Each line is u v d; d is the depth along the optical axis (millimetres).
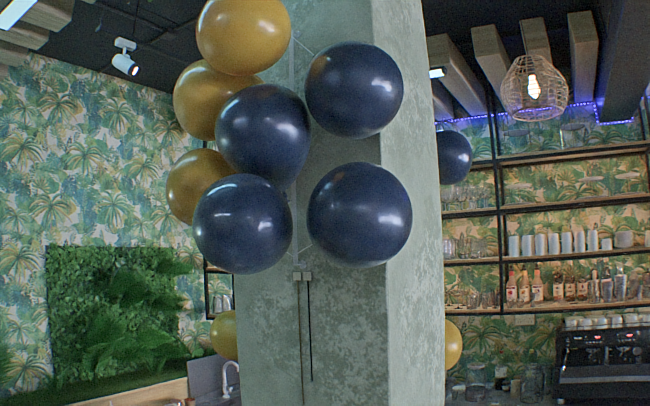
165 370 3021
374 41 1029
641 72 1889
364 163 812
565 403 2485
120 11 2108
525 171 3174
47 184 2502
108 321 2582
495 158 2984
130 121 3159
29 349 2241
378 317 971
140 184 3219
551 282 3008
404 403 1011
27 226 2346
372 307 980
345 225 747
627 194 2546
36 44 1723
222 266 802
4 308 2139
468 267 3345
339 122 857
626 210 2754
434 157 1359
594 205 2854
